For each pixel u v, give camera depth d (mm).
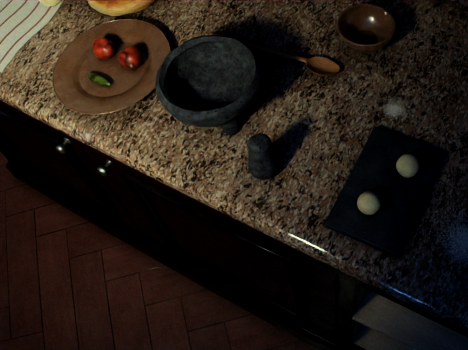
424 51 1149
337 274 1170
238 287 1703
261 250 1246
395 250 933
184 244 1664
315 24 1230
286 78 1166
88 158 1481
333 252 966
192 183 1076
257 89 1030
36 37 1353
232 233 1271
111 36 1291
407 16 1204
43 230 2132
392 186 993
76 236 2097
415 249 943
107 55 1237
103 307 1940
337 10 1242
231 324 1844
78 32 1336
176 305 1905
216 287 1826
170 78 1101
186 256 1759
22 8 1420
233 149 1099
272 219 1013
